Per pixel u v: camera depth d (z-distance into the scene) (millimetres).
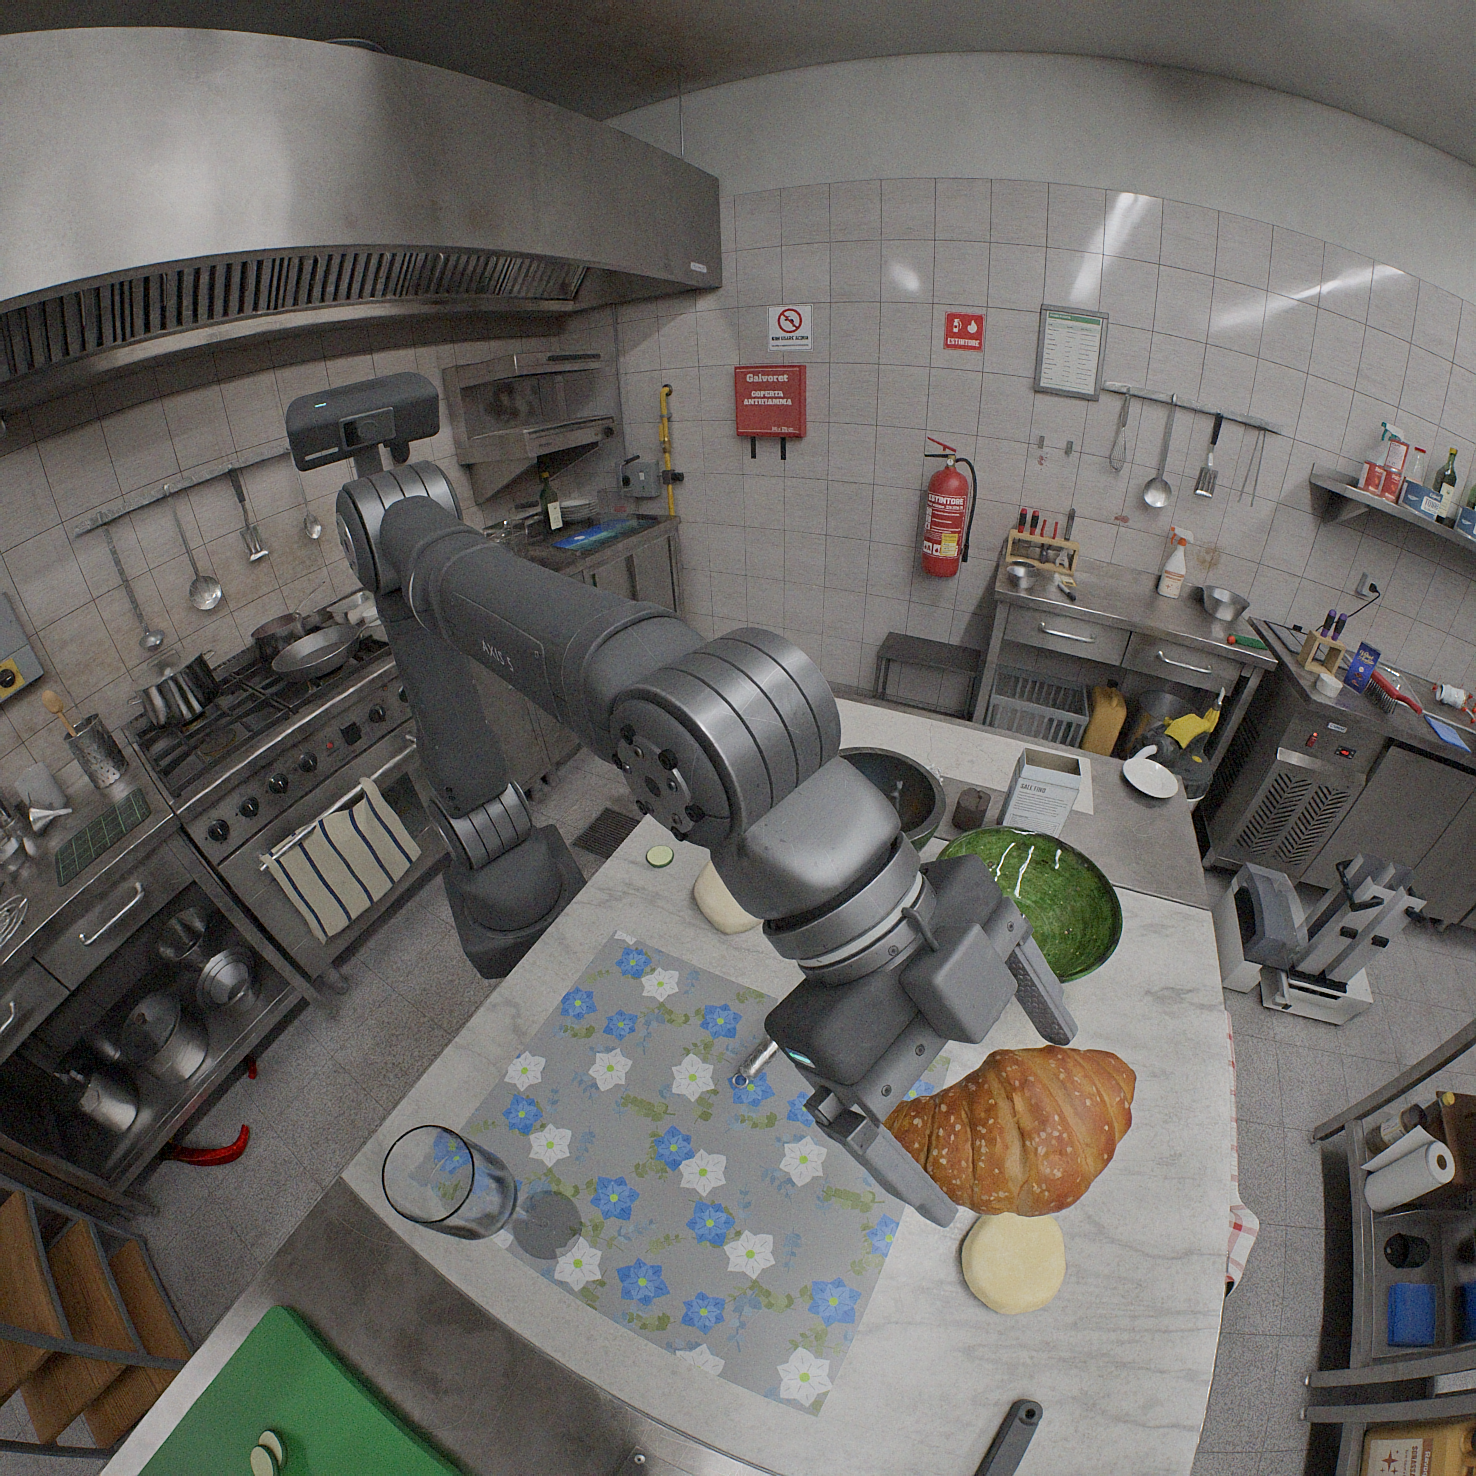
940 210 1397
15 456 615
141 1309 503
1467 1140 472
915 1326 327
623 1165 464
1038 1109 196
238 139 397
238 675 1430
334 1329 282
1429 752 1041
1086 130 993
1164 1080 480
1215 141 803
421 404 502
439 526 345
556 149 979
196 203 411
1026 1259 343
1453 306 630
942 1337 314
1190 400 1386
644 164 1256
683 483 2529
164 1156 900
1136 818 829
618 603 241
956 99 1095
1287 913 1279
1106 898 611
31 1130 599
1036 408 1698
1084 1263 344
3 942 518
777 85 1256
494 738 600
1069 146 1058
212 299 869
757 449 2279
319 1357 246
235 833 1063
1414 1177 504
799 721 196
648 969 658
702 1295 361
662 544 2504
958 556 2051
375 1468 175
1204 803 1832
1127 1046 524
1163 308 1268
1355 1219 593
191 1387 173
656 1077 544
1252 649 1426
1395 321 811
